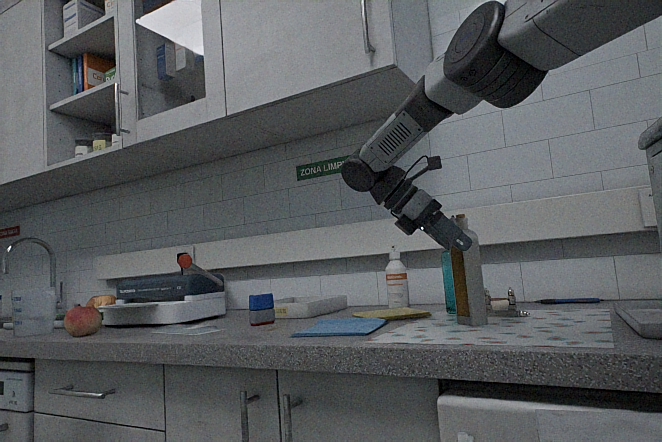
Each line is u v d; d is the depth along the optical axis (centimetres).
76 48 172.6
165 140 140.6
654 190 32.1
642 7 39.3
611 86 106.4
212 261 161.0
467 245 78.5
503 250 116.1
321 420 74.7
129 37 146.6
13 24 184.2
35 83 173.7
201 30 131.3
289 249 144.5
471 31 53.5
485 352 58.6
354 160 79.2
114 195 198.2
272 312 107.8
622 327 68.2
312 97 114.6
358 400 71.6
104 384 103.5
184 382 91.0
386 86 111.2
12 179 178.3
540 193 112.6
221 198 166.5
